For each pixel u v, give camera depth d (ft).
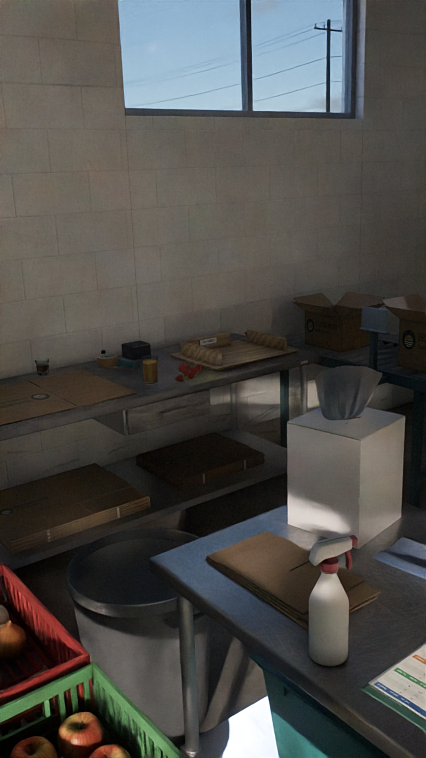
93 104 11.873
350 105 15.593
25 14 10.930
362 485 6.041
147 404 10.682
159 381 11.358
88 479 12.164
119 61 11.986
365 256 16.527
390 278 17.205
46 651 4.687
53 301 12.181
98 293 12.655
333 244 15.836
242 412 15.273
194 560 6.096
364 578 5.738
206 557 6.137
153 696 7.465
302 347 13.874
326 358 13.184
